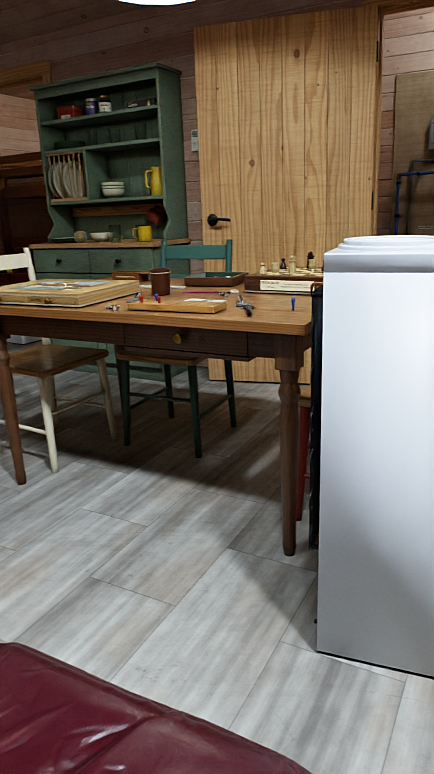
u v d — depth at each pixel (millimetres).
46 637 1414
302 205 3052
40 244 3646
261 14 3015
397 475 1123
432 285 994
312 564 1667
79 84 3394
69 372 3849
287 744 1101
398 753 1071
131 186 3696
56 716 564
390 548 1176
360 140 2880
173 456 2451
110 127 3643
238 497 2077
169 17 3259
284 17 2797
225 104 2996
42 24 3607
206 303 1659
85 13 3444
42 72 3763
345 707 1179
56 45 3672
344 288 1051
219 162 3098
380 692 1212
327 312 1076
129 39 3417
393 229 4239
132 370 3642
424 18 3765
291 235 3115
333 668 1283
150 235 3318
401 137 4030
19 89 5975
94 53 3558
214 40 2914
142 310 1717
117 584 1611
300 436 1814
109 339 1807
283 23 2807
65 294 1816
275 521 1907
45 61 3727
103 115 3387
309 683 1245
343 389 1110
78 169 3752
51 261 3660
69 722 557
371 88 2795
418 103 3916
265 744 1103
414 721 1138
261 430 2701
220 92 2984
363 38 2737
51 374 2227
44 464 2421
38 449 2581
